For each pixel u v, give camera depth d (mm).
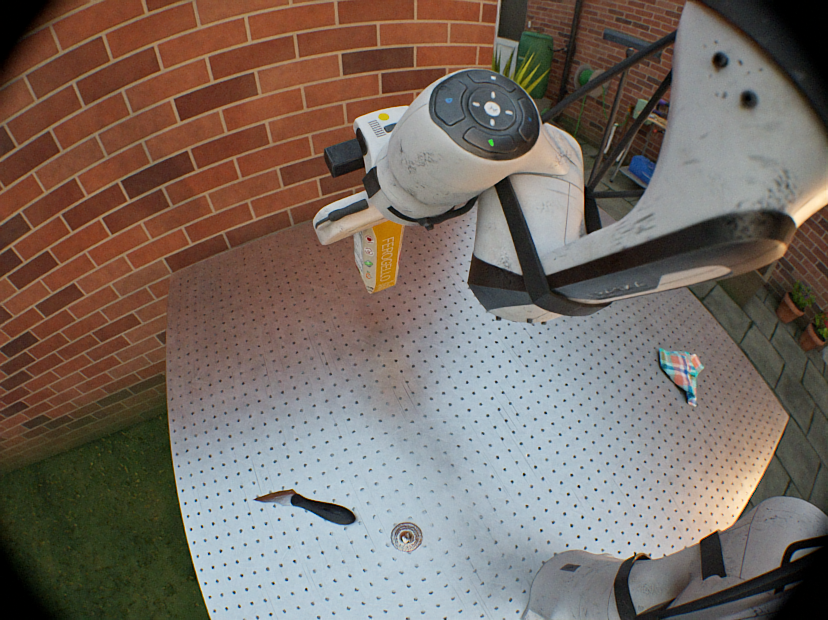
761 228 75
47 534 818
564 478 487
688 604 111
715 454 471
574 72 3021
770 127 56
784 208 68
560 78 3250
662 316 703
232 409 565
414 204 276
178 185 737
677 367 595
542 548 416
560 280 187
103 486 1065
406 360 639
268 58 619
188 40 485
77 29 314
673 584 178
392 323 693
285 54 631
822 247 1305
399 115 305
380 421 572
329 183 987
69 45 325
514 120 174
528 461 511
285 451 522
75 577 737
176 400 567
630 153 2915
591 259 162
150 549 933
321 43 648
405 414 571
